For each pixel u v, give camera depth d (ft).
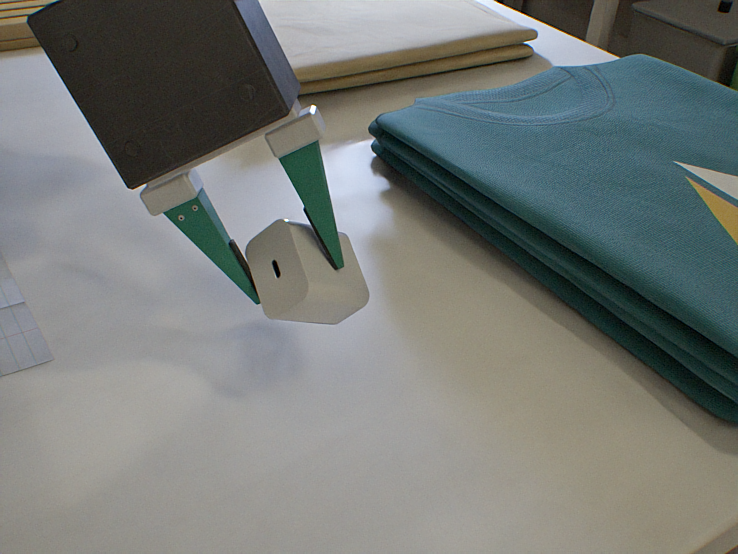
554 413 1.276
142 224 1.638
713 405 1.285
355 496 1.120
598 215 1.534
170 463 1.146
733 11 6.541
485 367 1.354
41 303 1.415
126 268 1.514
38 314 1.390
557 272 1.524
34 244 1.557
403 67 2.295
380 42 2.281
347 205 1.750
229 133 1.047
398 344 1.387
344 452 1.183
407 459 1.180
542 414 1.273
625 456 1.212
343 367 1.331
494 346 1.399
